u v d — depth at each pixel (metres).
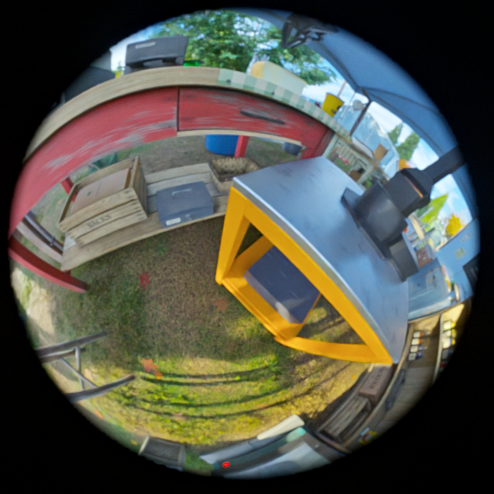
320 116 0.238
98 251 0.387
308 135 0.354
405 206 0.124
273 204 0.154
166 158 1.125
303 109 0.211
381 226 0.173
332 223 0.170
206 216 0.616
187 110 0.172
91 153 0.114
